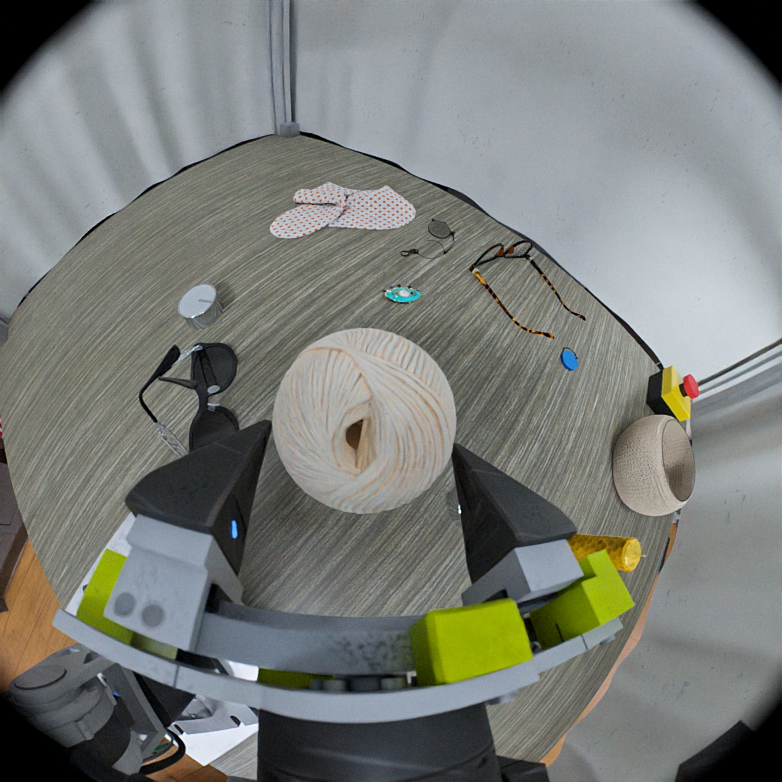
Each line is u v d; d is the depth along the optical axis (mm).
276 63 285
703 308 252
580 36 96
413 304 305
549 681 165
